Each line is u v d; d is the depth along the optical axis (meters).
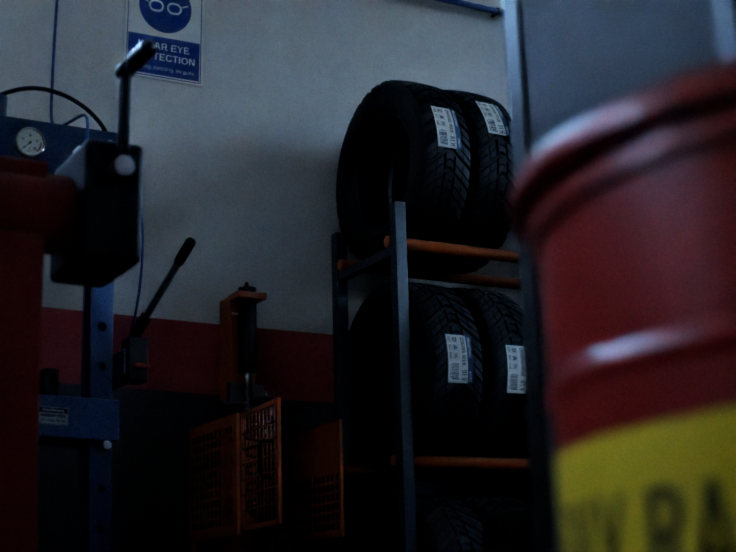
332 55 5.269
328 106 5.193
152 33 4.917
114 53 4.825
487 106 4.779
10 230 1.743
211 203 4.838
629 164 0.500
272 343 4.791
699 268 0.472
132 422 4.458
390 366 4.892
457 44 5.579
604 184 0.514
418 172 4.534
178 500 4.452
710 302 0.466
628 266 0.500
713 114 0.474
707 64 0.947
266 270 4.864
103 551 3.922
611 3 1.052
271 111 5.066
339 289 4.787
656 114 0.485
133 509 4.368
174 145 4.834
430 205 4.540
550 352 0.573
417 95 4.669
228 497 4.065
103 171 1.776
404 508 4.203
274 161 5.011
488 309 4.551
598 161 0.516
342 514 4.159
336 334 4.744
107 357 4.113
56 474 4.280
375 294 4.668
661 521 0.467
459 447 4.403
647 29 1.010
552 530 1.023
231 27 5.089
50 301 4.446
